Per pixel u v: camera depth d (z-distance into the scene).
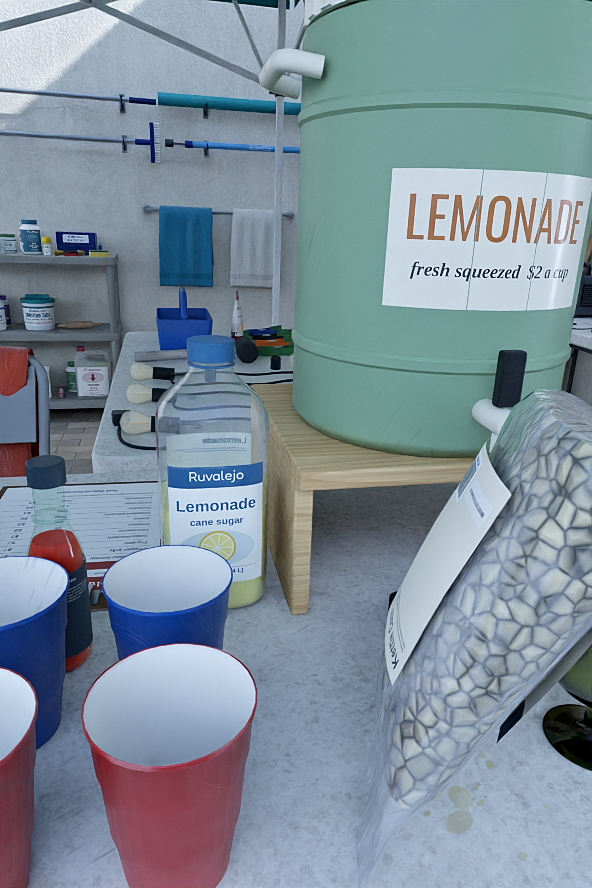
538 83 0.483
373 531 0.792
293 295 3.958
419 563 0.390
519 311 0.544
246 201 3.716
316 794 0.425
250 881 0.368
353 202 0.541
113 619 0.434
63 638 0.447
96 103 3.393
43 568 0.470
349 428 0.602
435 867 0.380
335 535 0.778
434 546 0.374
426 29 0.474
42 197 3.486
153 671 0.380
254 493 0.580
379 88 0.502
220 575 0.483
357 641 0.582
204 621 0.430
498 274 0.526
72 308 3.709
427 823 0.407
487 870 0.379
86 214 3.560
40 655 0.422
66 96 3.288
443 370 0.549
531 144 0.497
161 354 1.676
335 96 0.532
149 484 0.898
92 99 3.324
